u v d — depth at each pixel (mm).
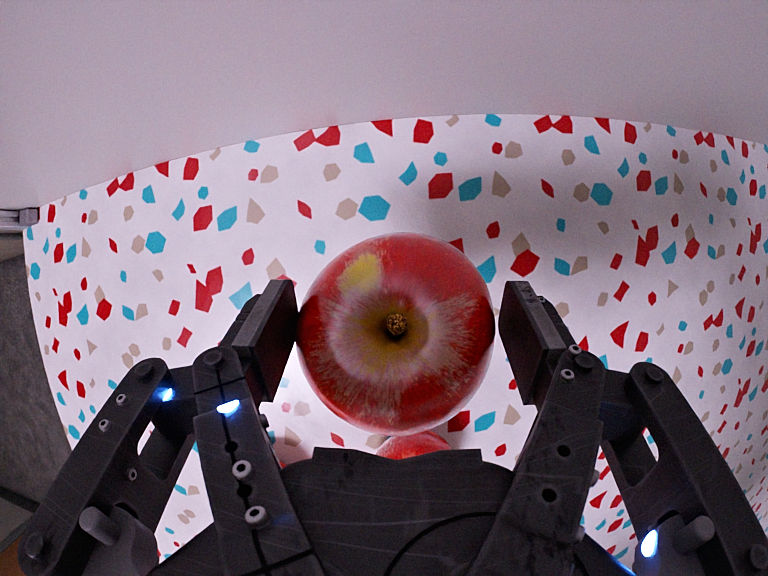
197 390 67
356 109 231
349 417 104
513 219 269
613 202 266
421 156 263
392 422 100
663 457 52
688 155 259
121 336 282
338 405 104
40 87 97
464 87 205
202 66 136
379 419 100
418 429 104
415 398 97
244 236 271
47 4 57
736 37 94
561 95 214
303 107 214
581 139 260
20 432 1113
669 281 275
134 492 54
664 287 276
